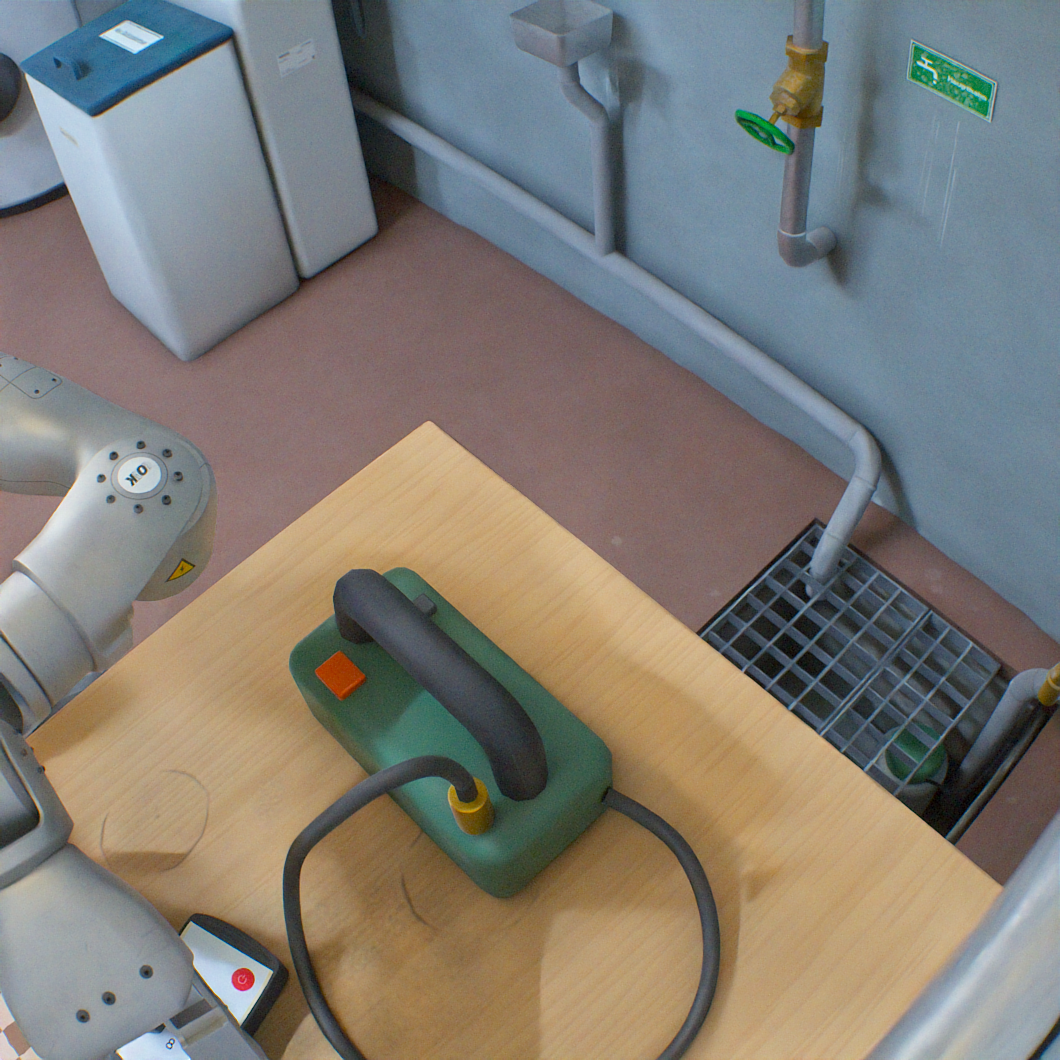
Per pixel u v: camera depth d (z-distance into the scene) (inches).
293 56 69.54
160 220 70.56
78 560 18.36
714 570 67.70
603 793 22.07
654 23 56.39
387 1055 20.76
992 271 50.34
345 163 79.61
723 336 68.86
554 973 21.56
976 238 49.78
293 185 77.36
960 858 22.14
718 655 25.36
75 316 85.65
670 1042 20.41
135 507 19.09
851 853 22.47
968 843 56.73
